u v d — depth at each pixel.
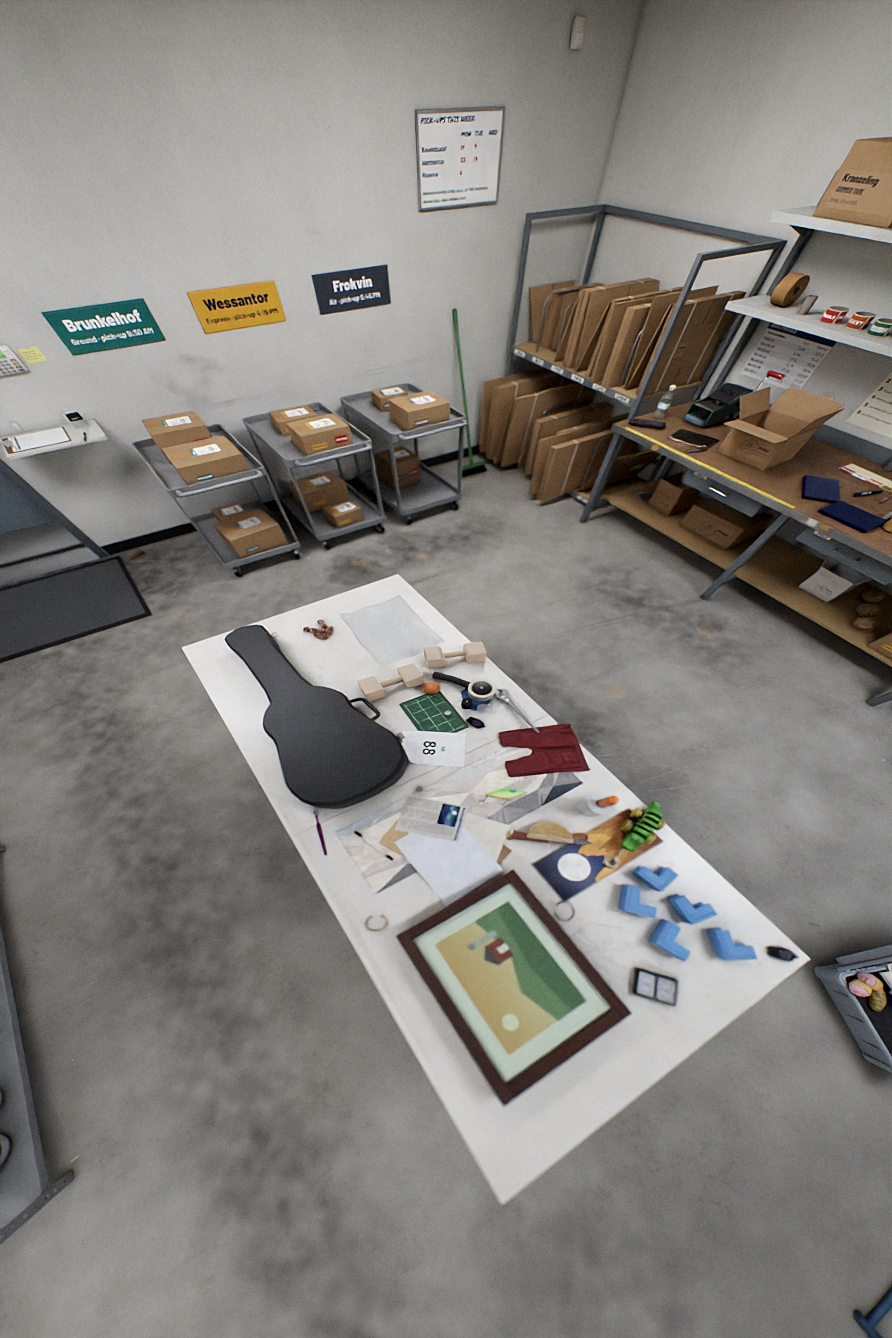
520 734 1.575
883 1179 1.455
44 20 1.488
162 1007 1.719
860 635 2.532
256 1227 1.397
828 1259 1.359
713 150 2.204
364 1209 1.418
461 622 2.875
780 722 2.444
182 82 1.710
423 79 1.984
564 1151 0.986
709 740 2.381
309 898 1.939
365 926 1.241
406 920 1.249
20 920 1.892
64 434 2.384
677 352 2.546
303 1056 1.635
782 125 1.985
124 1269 1.349
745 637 2.798
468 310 2.940
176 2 1.567
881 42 1.679
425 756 1.538
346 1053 1.639
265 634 1.709
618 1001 1.097
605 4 2.042
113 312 2.167
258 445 3.073
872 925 1.877
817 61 1.815
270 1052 1.641
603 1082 1.052
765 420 2.418
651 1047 1.089
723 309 2.427
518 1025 1.080
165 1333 1.282
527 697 1.679
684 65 2.110
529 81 2.144
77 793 2.216
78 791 2.221
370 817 1.416
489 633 2.821
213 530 3.216
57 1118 1.540
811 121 1.916
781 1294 1.320
